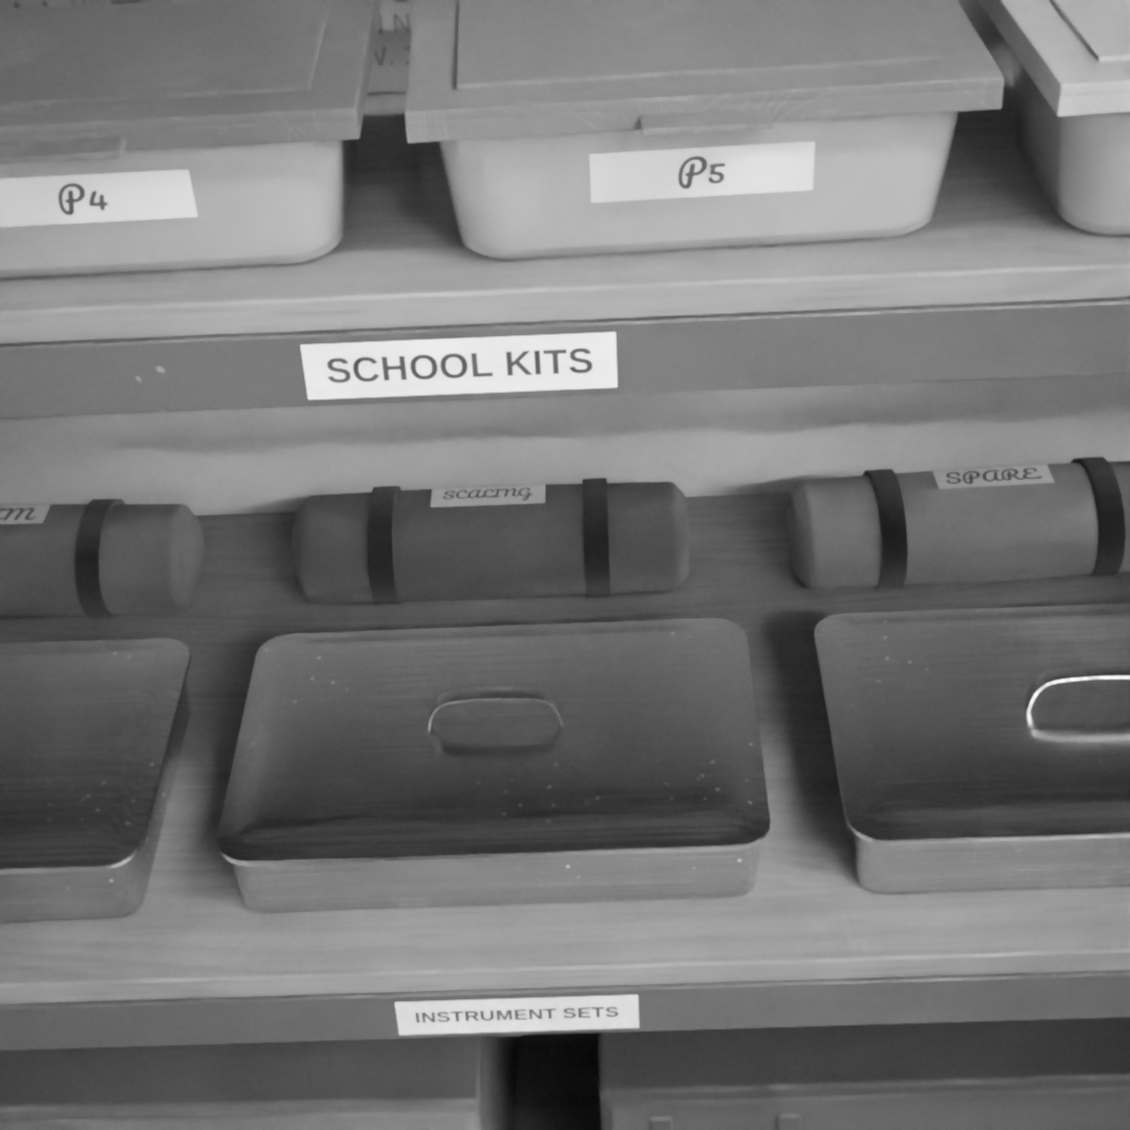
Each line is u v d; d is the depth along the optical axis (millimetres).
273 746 1075
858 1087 1137
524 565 1226
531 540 1224
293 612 1268
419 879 1024
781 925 1017
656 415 1340
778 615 1240
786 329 776
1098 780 1020
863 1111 1150
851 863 1053
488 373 788
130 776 1063
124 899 1037
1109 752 1037
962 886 1027
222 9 829
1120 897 1022
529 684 1109
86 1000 1016
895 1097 1144
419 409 1338
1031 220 797
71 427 1347
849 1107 1148
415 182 858
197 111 740
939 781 1025
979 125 880
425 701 1101
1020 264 765
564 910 1034
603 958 1004
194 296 777
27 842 1022
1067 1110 1149
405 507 1241
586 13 803
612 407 1336
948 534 1216
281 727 1088
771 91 730
